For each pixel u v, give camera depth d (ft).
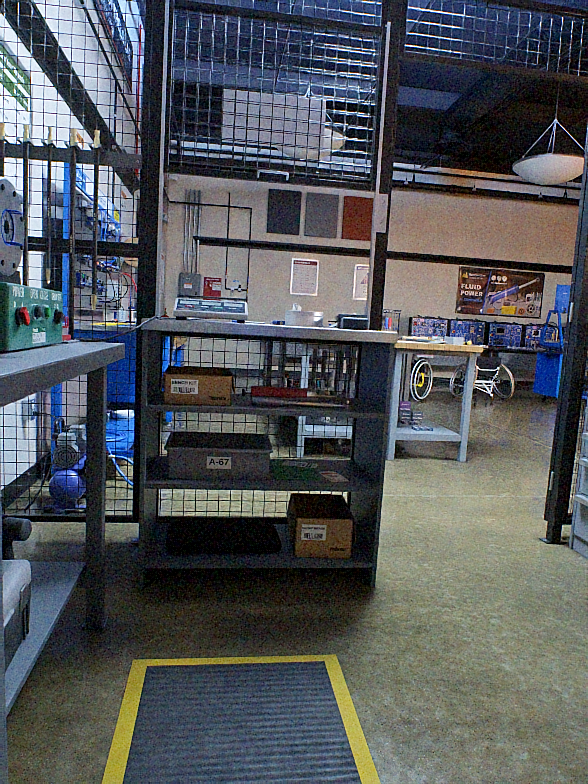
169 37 6.820
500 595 6.769
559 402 8.531
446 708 4.661
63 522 8.312
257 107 7.279
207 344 32.774
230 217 32.008
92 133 13.196
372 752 4.125
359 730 4.333
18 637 4.078
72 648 5.198
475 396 28.324
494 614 6.296
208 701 4.532
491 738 4.329
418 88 24.047
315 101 7.368
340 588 6.736
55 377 3.188
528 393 31.370
